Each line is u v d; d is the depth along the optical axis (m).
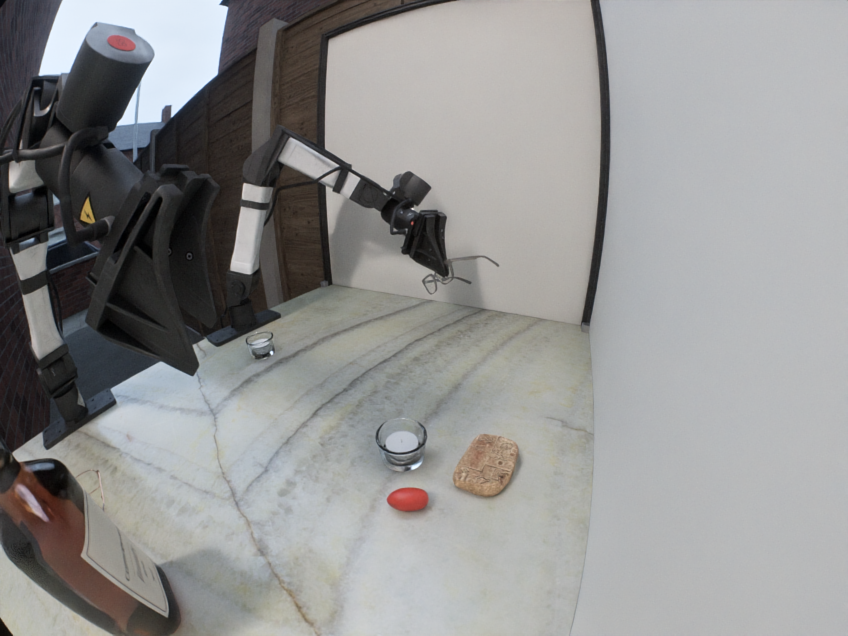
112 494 0.186
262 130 0.925
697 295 0.136
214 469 0.281
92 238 0.089
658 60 0.160
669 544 0.089
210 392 0.422
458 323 0.704
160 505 0.207
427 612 0.168
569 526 0.238
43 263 0.163
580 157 0.563
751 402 0.068
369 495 0.285
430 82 0.630
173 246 0.183
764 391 0.062
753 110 0.058
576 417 0.395
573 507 0.259
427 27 0.568
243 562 0.184
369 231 0.859
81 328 2.158
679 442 0.122
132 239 0.100
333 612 0.160
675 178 0.172
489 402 0.438
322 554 0.212
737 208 0.089
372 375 0.503
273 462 0.312
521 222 0.674
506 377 0.499
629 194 0.344
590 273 0.626
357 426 0.387
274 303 1.206
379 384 0.480
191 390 0.418
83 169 0.083
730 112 0.078
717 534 0.059
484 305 0.787
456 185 0.707
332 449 0.344
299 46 0.778
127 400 0.354
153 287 0.128
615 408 0.285
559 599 0.167
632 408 0.227
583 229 0.617
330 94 0.749
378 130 0.735
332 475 0.306
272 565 0.190
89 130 0.068
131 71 0.071
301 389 0.456
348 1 0.644
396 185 0.602
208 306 0.214
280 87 0.873
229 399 0.412
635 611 0.081
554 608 0.160
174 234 0.181
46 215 0.146
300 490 0.280
